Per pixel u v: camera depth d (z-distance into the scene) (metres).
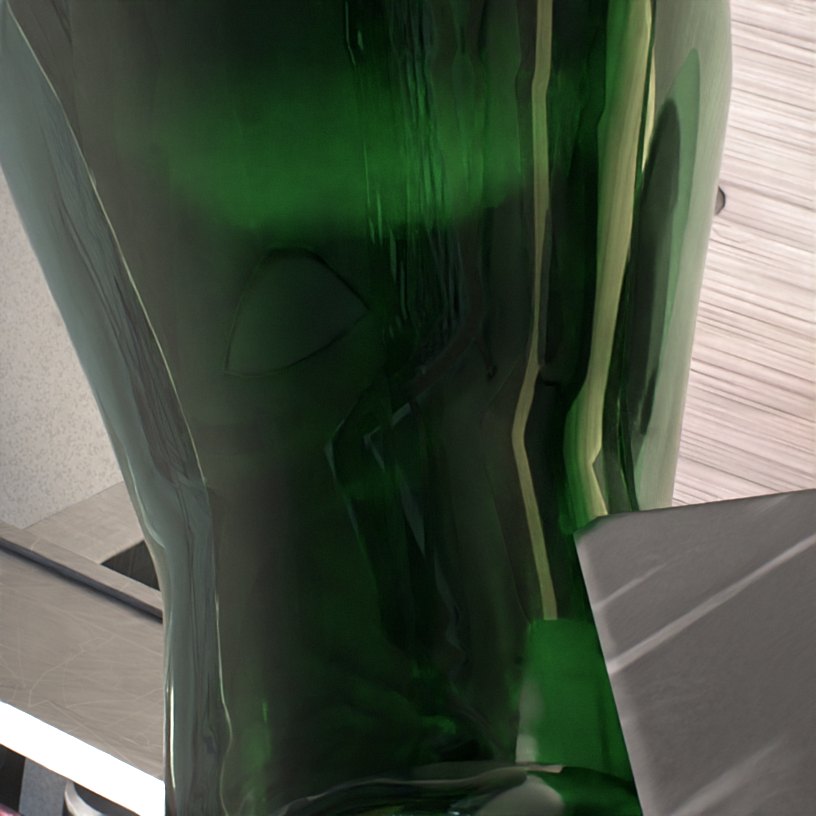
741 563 0.051
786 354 0.458
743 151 0.450
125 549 0.823
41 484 1.423
